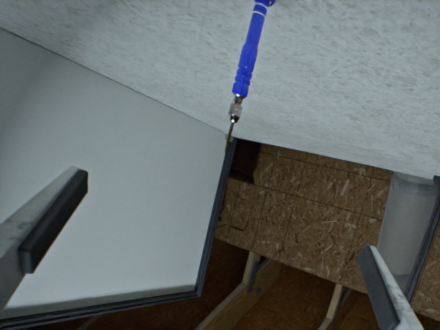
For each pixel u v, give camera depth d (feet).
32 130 1.978
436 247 5.529
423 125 1.491
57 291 2.452
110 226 2.667
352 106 1.517
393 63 1.004
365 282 0.344
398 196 4.559
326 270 6.363
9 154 1.917
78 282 2.578
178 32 1.202
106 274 2.778
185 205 3.306
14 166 1.959
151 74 1.885
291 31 0.982
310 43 1.025
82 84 2.132
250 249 7.029
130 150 2.597
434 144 1.734
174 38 1.268
